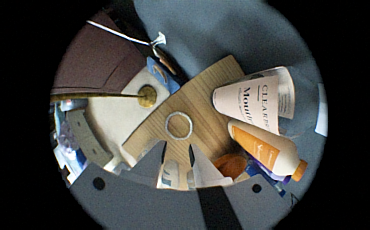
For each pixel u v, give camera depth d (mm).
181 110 178
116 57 355
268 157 71
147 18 234
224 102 115
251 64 144
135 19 299
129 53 432
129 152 185
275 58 70
